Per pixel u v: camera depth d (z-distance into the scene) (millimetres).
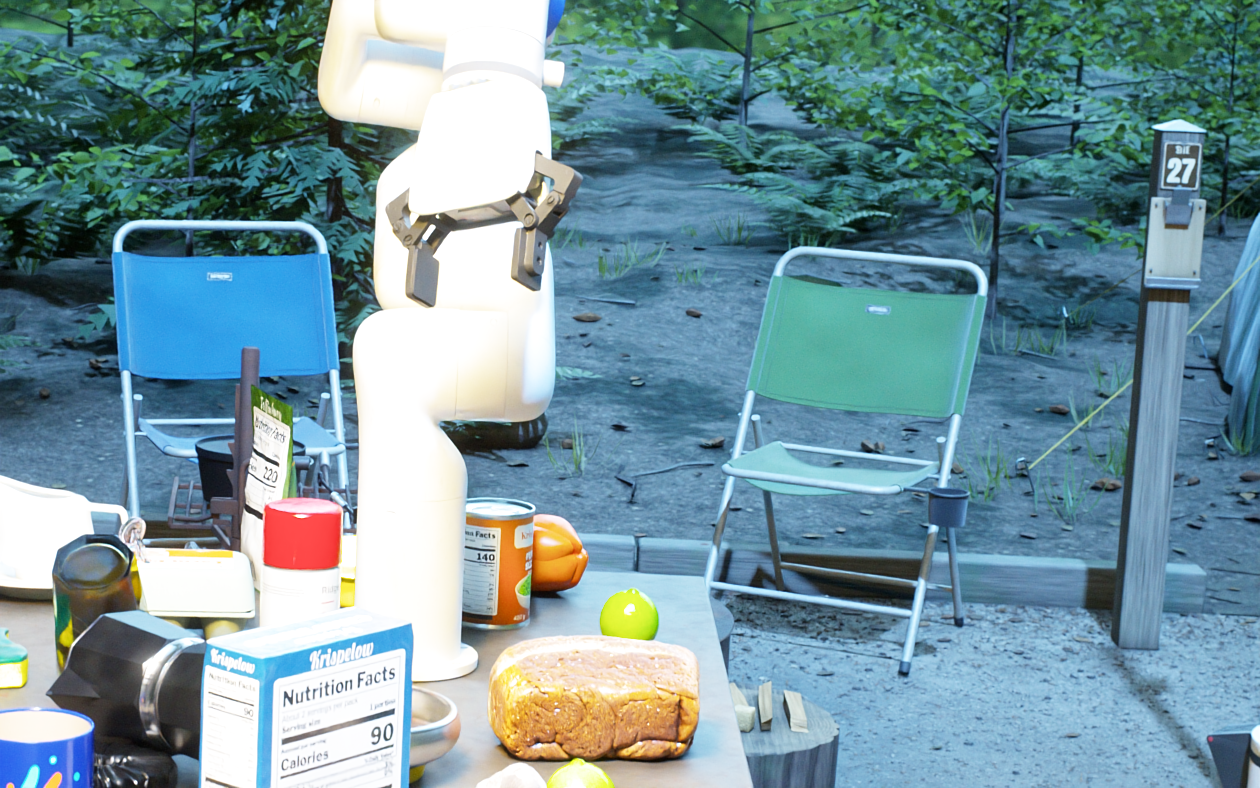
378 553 2371
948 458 6266
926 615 6734
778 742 3934
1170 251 6314
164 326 6508
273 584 2208
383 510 2362
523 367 2337
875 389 6441
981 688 6081
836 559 6880
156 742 2044
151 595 2433
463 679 2384
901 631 6564
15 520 2602
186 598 2436
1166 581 6862
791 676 6112
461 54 2055
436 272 2069
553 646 2184
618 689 2141
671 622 2617
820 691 5999
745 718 3972
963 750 5598
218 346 6541
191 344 6524
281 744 1798
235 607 2440
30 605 2576
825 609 6751
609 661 2172
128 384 6393
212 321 6550
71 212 9392
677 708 2150
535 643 2184
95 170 8881
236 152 8933
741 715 3973
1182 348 6359
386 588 2371
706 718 2296
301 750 1814
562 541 2672
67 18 9252
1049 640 6526
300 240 9291
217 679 1804
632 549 6894
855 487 6088
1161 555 6444
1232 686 6190
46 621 2519
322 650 1816
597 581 2772
